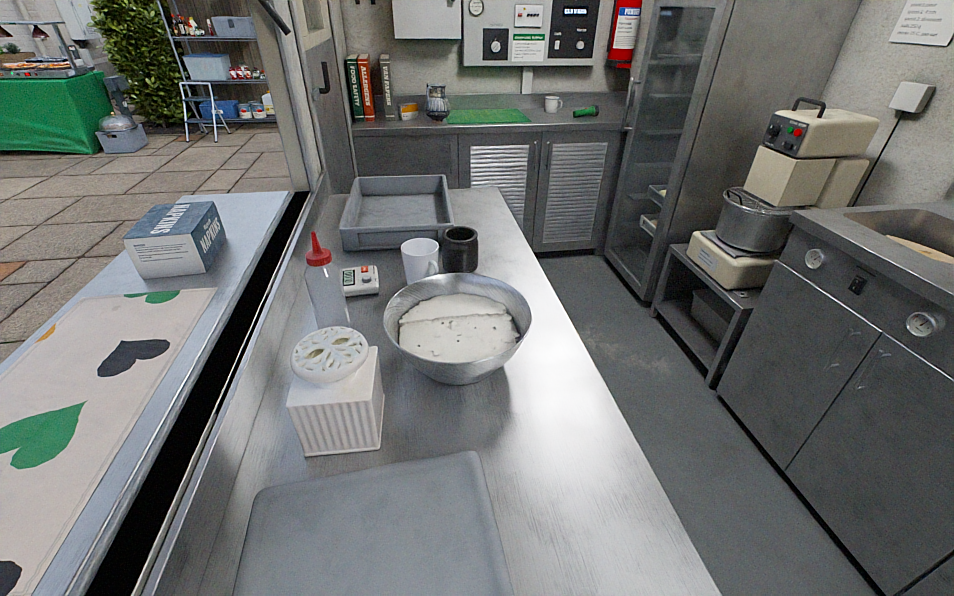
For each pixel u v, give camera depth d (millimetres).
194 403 593
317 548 513
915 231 1479
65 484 484
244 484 590
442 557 507
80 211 3496
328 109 1669
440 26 2287
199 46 5450
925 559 1135
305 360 562
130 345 679
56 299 2480
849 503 1330
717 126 1913
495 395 731
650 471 616
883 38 1651
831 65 1844
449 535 528
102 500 471
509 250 1160
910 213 1459
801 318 1445
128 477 494
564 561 515
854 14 1741
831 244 1299
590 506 572
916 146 1573
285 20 1127
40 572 410
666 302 2371
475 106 2673
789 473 1545
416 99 2594
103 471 498
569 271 2804
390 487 579
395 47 2435
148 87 5469
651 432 1756
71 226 3266
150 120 5771
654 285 2379
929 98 1523
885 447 1211
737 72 1793
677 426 1783
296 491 568
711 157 1995
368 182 1425
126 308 759
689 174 2025
